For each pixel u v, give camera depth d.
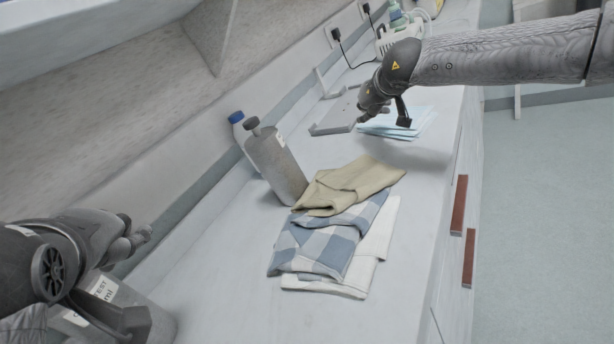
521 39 0.266
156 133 0.557
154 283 0.534
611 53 0.221
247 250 0.504
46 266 0.130
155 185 0.509
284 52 0.818
